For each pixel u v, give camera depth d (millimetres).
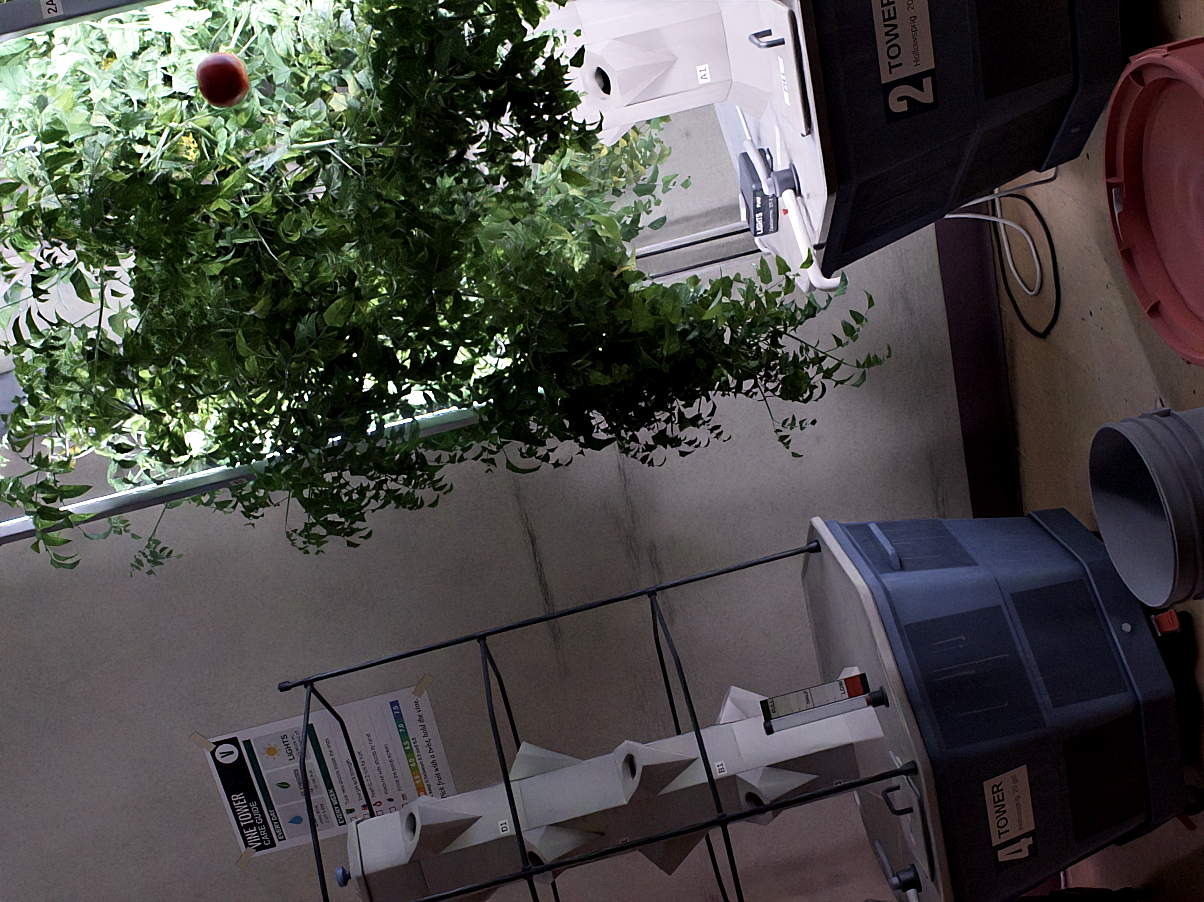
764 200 2222
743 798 2528
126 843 3122
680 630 3126
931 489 3088
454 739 3144
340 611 2996
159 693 3005
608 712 3174
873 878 3443
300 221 1763
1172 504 1810
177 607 2941
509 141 1726
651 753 2508
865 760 2536
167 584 2920
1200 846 2626
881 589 2366
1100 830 2405
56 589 2891
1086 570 2432
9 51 1862
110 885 3154
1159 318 1624
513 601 3044
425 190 1707
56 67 1715
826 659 2880
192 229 1695
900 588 2379
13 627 2907
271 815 3146
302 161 1812
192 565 2913
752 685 3201
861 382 1974
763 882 3401
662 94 2100
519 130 1664
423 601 3014
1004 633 2366
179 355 1667
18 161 1761
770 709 2388
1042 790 2337
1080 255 2483
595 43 2055
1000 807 2318
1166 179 1581
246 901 3218
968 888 2344
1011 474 3096
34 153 1768
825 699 2392
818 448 3016
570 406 1910
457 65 1682
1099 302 2455
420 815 2475
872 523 2545
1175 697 2359
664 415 2940
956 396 3017
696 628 3129
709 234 2817
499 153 1755
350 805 3164
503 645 3078
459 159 1705
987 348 2984
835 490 3057
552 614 2599
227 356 1690
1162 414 1905
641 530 3026
